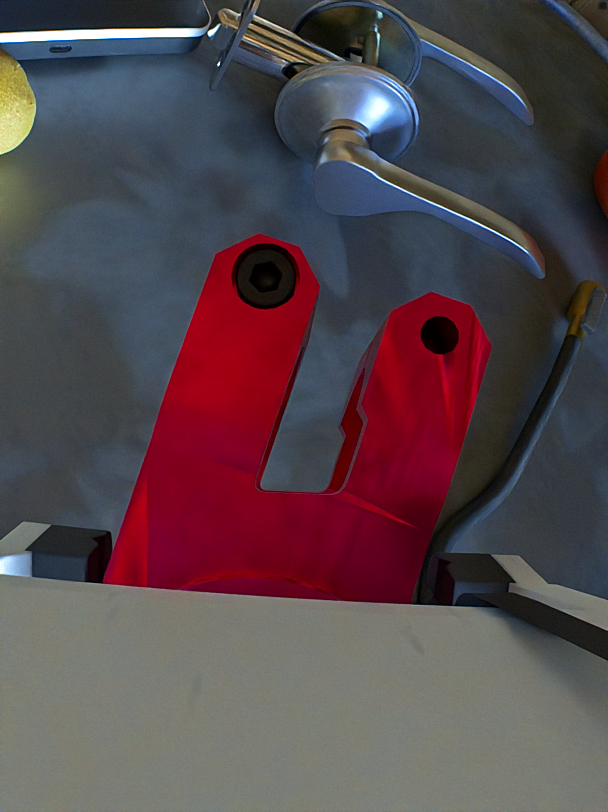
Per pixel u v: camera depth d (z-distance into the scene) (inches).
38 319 10.70
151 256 11.87
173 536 3.90
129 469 10.52
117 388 10.86
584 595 3.94
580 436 14.58
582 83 19.60
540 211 16.57
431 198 12.67
